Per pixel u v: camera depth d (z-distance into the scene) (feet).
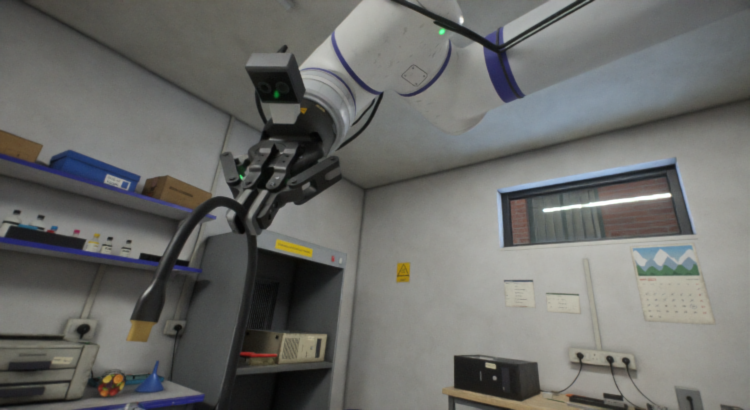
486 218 9.168
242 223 0.899
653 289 6.611
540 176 8.645
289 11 5.331
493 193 9.282
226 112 8.382
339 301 7.903
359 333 10.543
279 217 9.202
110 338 5.966
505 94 1.468
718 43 5.535
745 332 5.735
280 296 8.770
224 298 6.278
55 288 5.507
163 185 6.214
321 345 7.441
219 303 6.328
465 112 1.599
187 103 7.665
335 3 5.297
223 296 6.323
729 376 5.687
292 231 9.487
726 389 5.662
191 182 7.461
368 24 1.255
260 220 0.891
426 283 9.653
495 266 8.597
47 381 4.124
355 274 11.365
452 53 1.439
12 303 5.110
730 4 1.043
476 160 9.775
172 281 6.868
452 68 1.451
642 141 7.534
